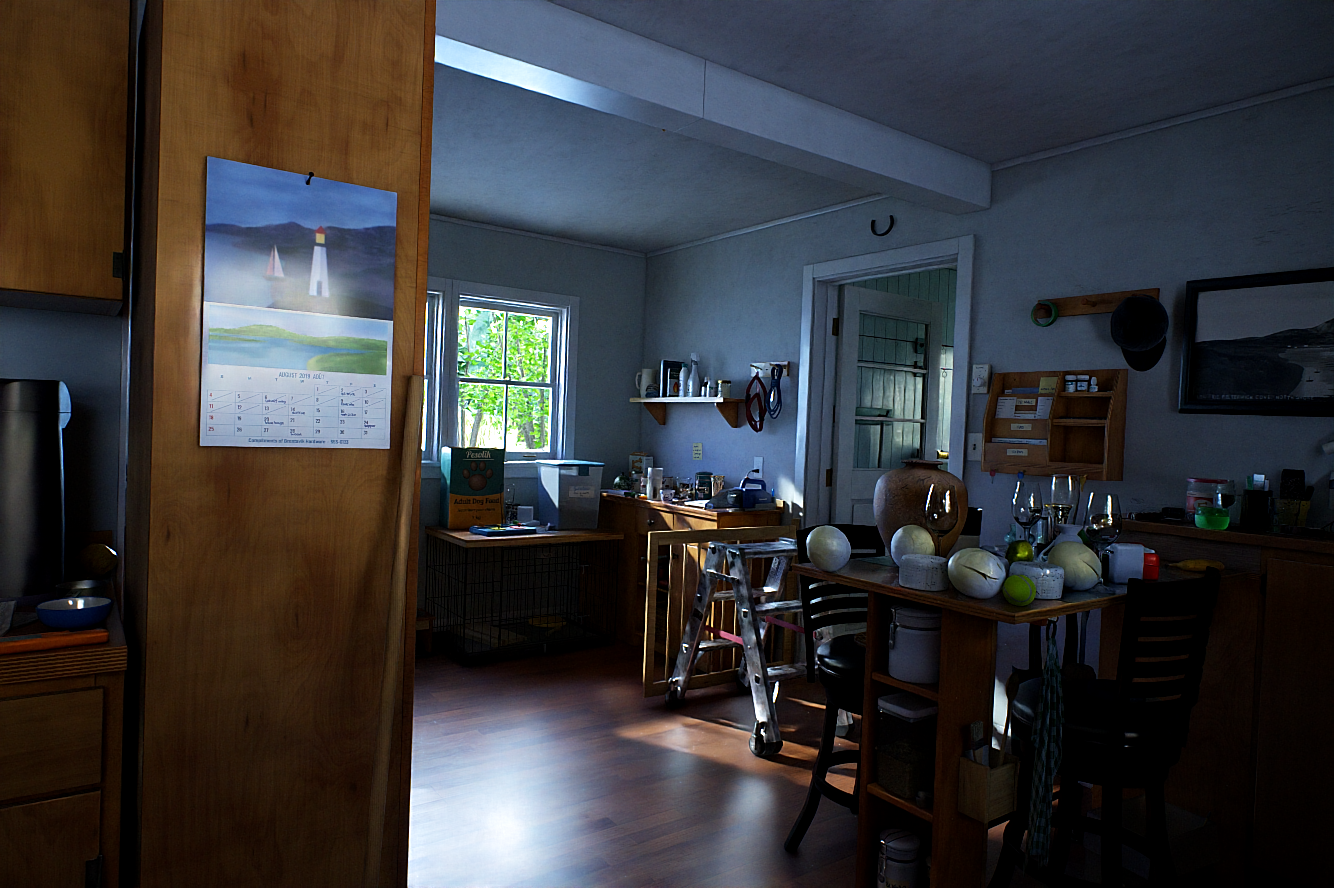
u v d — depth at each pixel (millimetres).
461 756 3094
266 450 1304
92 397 1694
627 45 2370
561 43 2248
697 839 2541
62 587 1422
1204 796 2418
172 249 1220
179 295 1227
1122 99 2715
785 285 4392
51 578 1442
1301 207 2553
